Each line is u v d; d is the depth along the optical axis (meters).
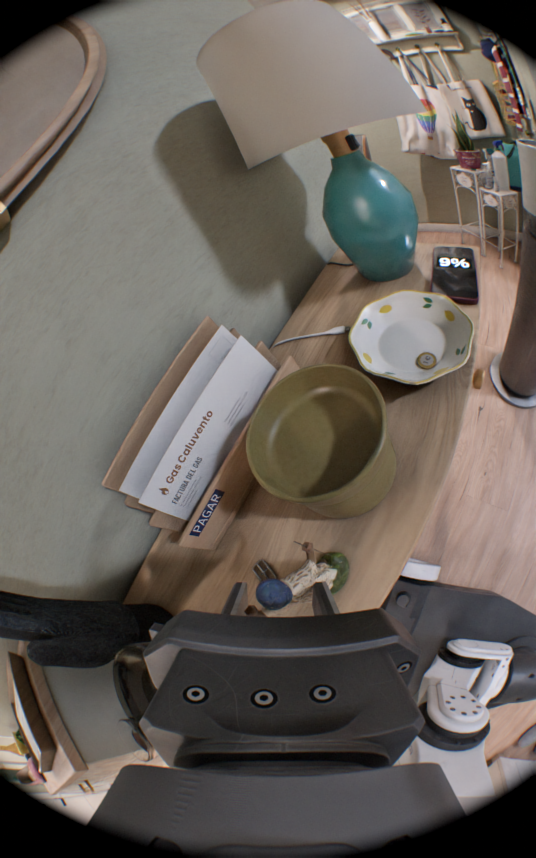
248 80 0.087
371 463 0.133
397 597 0.528
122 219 0.195
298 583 0.132
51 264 0.161
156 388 0.272
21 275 0.141
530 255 0.322
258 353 0.280
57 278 0.172
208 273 0.299
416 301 0.265
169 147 0.182
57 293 0.178
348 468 0.168
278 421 0.217
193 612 0.087
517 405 0.701
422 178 1.057
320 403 0.205
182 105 0.150
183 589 0.269
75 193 0.142
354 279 0.376
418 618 0.494
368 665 0.053
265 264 0.361
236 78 0.086
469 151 0.539
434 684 0.194
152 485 0.232
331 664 0.057
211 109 0.177
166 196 0.216
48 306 0.176
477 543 0.614
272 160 0.288
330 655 0.062
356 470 0.164
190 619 0.081
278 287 0.395
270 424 0.214
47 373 0.196
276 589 0.116
